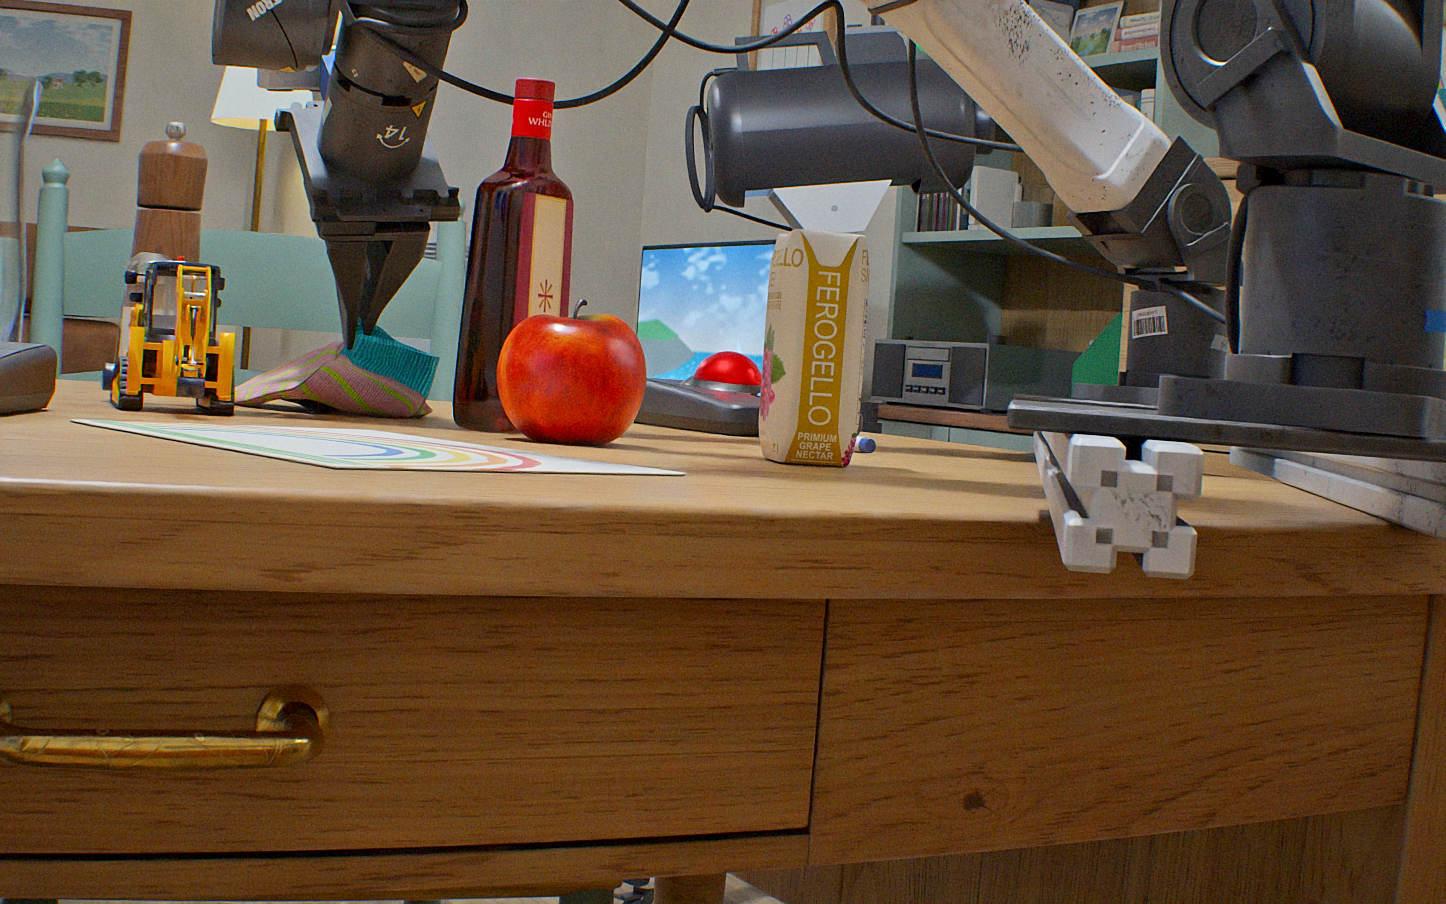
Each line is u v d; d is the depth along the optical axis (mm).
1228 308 574
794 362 832
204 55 5929
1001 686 680
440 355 1649
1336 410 450
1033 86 1069
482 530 529
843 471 812
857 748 652
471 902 2681
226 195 6000
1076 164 1085
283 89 1044
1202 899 1062
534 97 943
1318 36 515
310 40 919
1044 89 1071
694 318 4657
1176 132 3109
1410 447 449
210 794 542
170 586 489
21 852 516
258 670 547
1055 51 1073
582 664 597
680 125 5304
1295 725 754
